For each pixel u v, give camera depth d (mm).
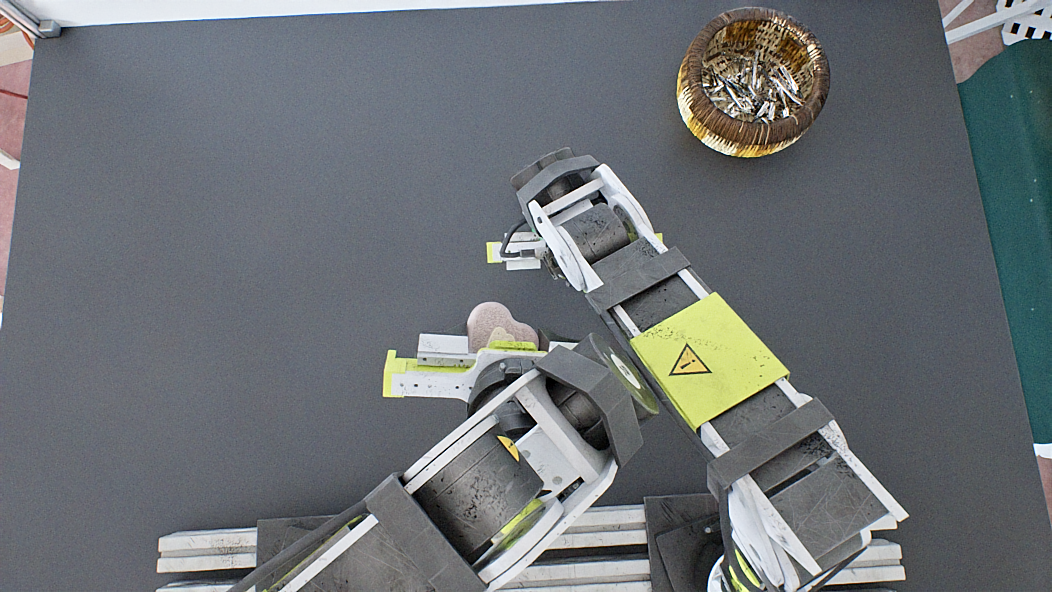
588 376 330
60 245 858
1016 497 793
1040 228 1426
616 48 923
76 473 796
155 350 829
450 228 865
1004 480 798
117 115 898
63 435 806
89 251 857
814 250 860
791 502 335
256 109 901
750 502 345
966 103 1647
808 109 807
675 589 713
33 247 857
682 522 742
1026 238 1466
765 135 809
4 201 1794
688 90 832
